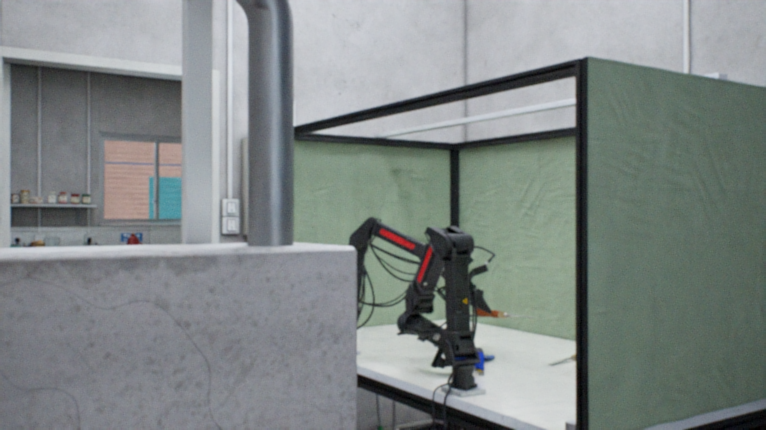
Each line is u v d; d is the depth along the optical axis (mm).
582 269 1475
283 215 587
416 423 4381
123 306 479
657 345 1581
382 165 3028
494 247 3013
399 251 3070
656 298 1578
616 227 1509
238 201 3755
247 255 525
